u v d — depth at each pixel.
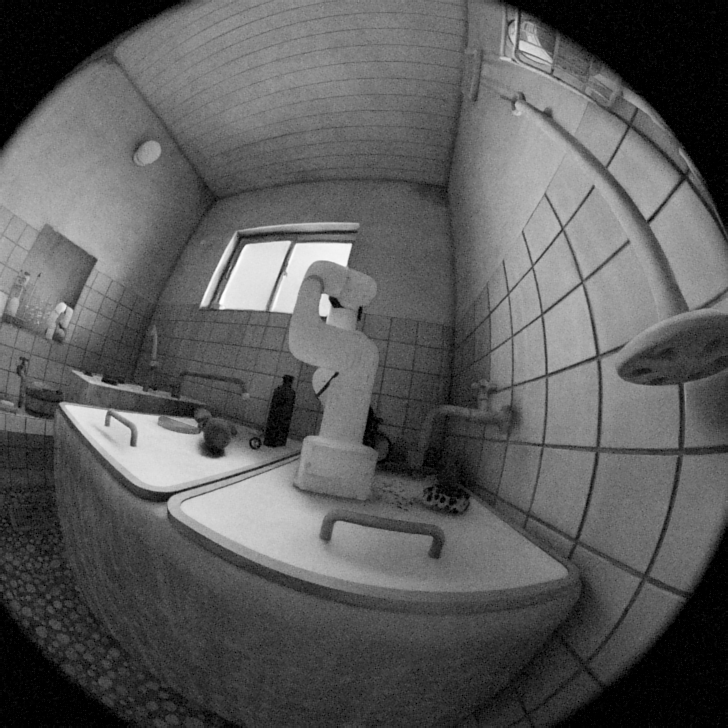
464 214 0.713
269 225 1.122
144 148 0.495
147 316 1.108
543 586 0.086
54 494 0.401
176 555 0.127
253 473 0.327
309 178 1.160
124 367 0.998
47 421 0.417
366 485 0.319
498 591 0.098
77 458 0.172
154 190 0.799
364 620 0.100
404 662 0.084
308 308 0.378
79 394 0.349
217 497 0.211
